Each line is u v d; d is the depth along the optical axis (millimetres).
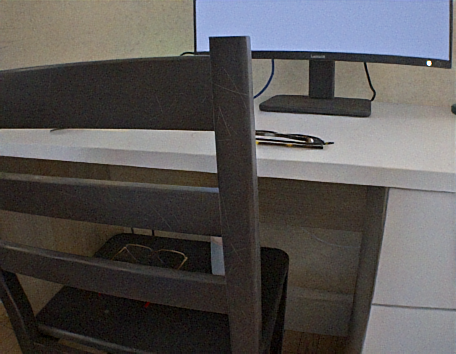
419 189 450
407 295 492
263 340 588
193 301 451
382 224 493
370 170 448
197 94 332
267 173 487
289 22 779
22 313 564
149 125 355
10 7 1221
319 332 1220
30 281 844
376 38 733
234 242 387
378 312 512
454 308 477
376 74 964
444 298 478
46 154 582
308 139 510
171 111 344
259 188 1031
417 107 864
